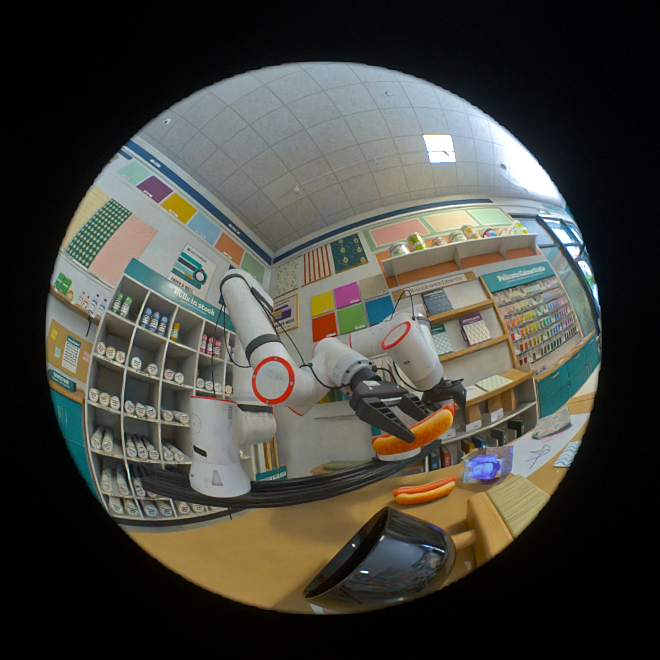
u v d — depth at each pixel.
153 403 0.841
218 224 2.218
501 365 1.199
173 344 1.029
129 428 0.677
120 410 0.495
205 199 1.910
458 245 1.581
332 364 0.350
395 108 0.662
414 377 0.333
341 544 0.120
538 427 0.151
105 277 0.611
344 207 2.704
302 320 2.617
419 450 0.431
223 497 0.202
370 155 1.660
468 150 0.910
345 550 0.083
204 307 1.346
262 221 2.808
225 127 0.830
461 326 1.551
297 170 1.932
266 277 3.308
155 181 0.879
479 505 0.072
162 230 1.258
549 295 0.835
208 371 1.546
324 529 0.165
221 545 0.080
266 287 3.243
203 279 1.908
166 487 0.154
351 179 2.140
